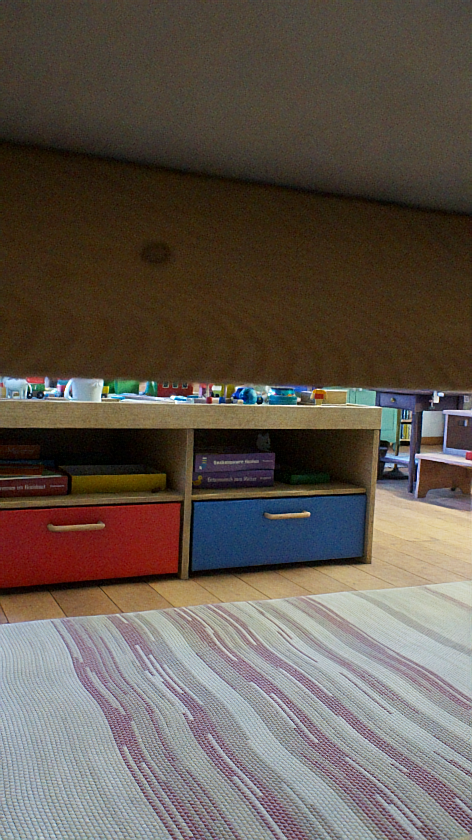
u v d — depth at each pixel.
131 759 1.224
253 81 0.178
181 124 0.213
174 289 0.264
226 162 0.251
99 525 2.084
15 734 1.287
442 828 1.074
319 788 1.165
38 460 2.421
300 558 2.430
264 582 2.263
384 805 1.128
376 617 1.975
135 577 2.254
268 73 0.173
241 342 0.276
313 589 2.215
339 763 1.241
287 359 0.284
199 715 1.384
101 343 0.255
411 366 0.308
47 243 0.244
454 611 2.056
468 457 3.725
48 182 0.243
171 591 2.133
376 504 3.666
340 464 2.670
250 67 0.170
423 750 1.297
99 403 2.072
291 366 0.285
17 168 0.239
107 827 1.046
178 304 0.265
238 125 0.212
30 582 2.055
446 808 1.126
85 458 2.566
